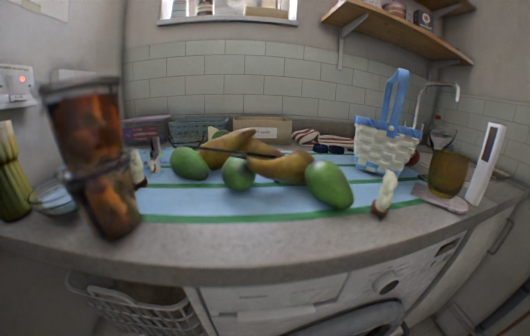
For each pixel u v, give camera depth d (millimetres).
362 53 658
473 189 258
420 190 310
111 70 467
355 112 750
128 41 493
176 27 517
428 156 671
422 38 486
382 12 411
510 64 354
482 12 389
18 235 107
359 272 238
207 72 602
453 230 218
